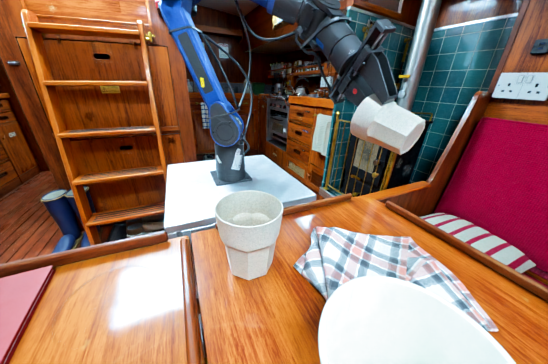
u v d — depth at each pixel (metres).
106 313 0.197
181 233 0.340
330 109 1.393
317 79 2.317
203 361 0.167
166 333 0.184
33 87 0.994
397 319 0.125
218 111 0.389
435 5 0.687
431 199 0.875
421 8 0.718
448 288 0.223
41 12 0.905
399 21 0.881
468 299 0.222
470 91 0.854
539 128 0.606
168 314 0.200
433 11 0.696
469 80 0.850
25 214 1.522
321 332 0.091
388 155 0.807
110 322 0.189
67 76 1.036
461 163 0.808
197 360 0.152
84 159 1.225
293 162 1.994
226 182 0.465
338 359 0.143
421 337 0.117
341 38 0.317
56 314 0.191
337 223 0.358
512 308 0.214
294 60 2.624
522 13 0.623
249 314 0.205
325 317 0.097
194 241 0.301
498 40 0.742
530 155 0.622
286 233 0.328
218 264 0.263
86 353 0.164
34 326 0.179
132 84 1.021
